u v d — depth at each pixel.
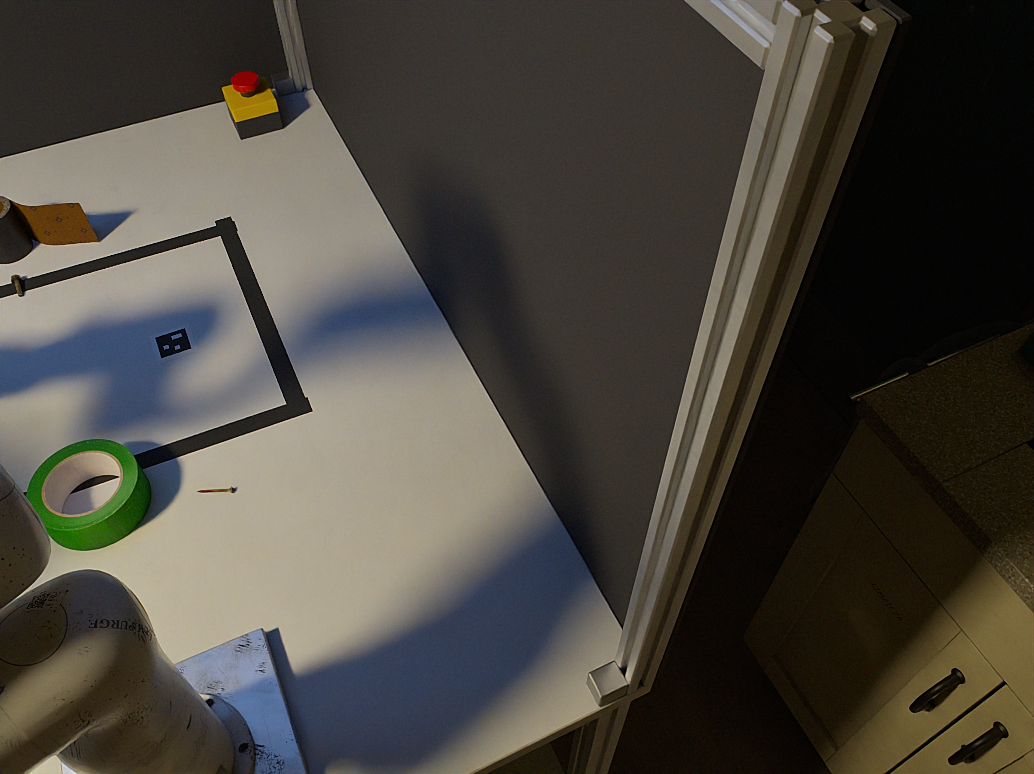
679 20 0.432
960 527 0.991
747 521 1.983
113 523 0.913
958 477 1.002
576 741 1.052
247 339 1.110
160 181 1.297
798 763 1.665
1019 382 1.087
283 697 0.820
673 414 0.595
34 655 0.525
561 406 0.815
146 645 0.565
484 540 0.938
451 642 0.869
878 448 1.115
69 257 1.198
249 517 0.954
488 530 0.945
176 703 0.640
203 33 1.327
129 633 0.554
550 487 0.948
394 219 1.214
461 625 0.880
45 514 0.904
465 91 0.759
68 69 1.280
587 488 0.828
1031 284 1.514
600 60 0.519
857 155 0.357
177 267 1.188
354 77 1.139
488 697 0.836
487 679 0.847
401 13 0.853
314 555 0.926
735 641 1.811
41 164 1.320
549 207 0.673
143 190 1.284
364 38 1.020
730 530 1.968
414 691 0.839
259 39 1.372
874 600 1.257
